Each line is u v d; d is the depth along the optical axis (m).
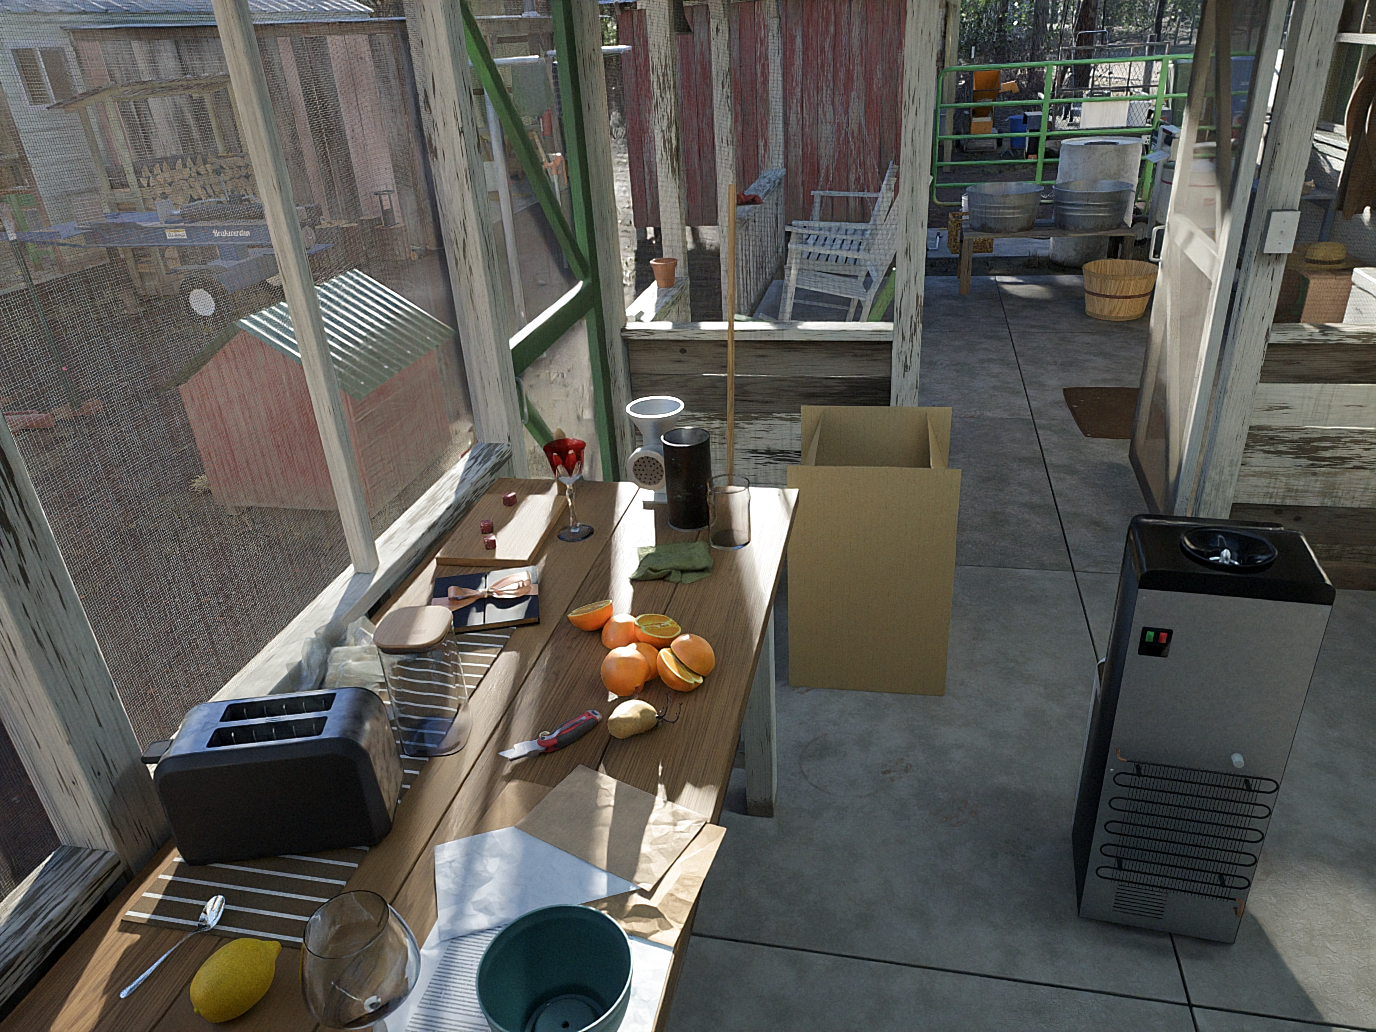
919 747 2.675
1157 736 1.871
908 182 2.936
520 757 1.426
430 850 1.285
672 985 1.105
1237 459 3.108
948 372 5.436
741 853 2.370
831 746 2.700
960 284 6.866
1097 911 2.110
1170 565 1.725
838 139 8.626
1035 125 12.236
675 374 3.452
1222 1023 1.907
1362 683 2.808
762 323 3.309
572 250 2.996
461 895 1.211
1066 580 3.404
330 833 1.260
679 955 1.135
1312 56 2.577
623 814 1.318
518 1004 1.041
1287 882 2.198
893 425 2.988
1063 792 2.490
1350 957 2.020
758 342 3.328
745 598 1.802
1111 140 7.362
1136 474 3.990
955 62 11.647
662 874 1.220
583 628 1.708
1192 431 3.193
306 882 1.243
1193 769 1.849
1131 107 11.667
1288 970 2.001
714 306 7.051
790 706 2.868
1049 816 2.419
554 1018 1.035
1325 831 2.325
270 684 1.580
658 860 1.242
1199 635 1.752
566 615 1.786
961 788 2.524
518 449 2.520
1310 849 2.279
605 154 3.109
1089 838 2.066
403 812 1.351
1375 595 3.208
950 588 2.695
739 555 1.950
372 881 1.243
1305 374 2.999
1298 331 2.896
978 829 2.395
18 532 1.101
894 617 2.772
